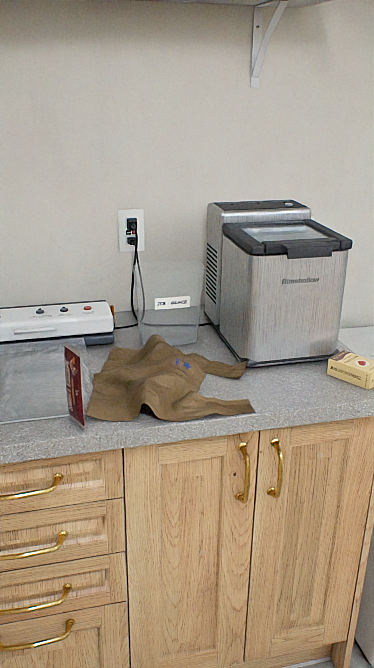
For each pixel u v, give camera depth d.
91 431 1.139
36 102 1.458
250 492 1.328
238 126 1.597
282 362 1.388
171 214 1.645
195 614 1.433
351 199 1.758
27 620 1.315
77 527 1.256
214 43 1.504
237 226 1.417
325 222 1.766
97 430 1.143
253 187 1.672
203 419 1.183
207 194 1.648
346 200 1.755
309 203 1.730
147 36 1.461
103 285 1.675
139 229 1.634
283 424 1.228
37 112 1.467
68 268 1.633
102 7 1.414
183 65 1.506
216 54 1.515
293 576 1.466
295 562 1.448
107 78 1.475
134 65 1.479
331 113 1.645
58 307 1.508
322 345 1.397
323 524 1.424
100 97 1.488
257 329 1.339
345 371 1.329
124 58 1.467
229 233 1.397
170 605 1.408
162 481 1.269
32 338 1.439
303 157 1.673
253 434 1.269
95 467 1.214
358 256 1.836
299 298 1.334
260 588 1.451
